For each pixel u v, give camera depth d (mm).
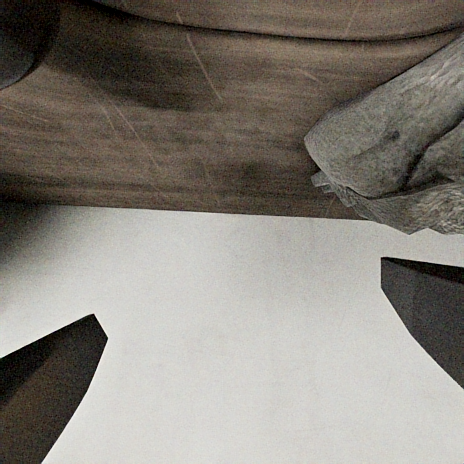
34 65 51
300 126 132
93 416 183
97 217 229
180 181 184
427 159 99
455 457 196
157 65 102
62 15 91
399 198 113
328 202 211
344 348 210
